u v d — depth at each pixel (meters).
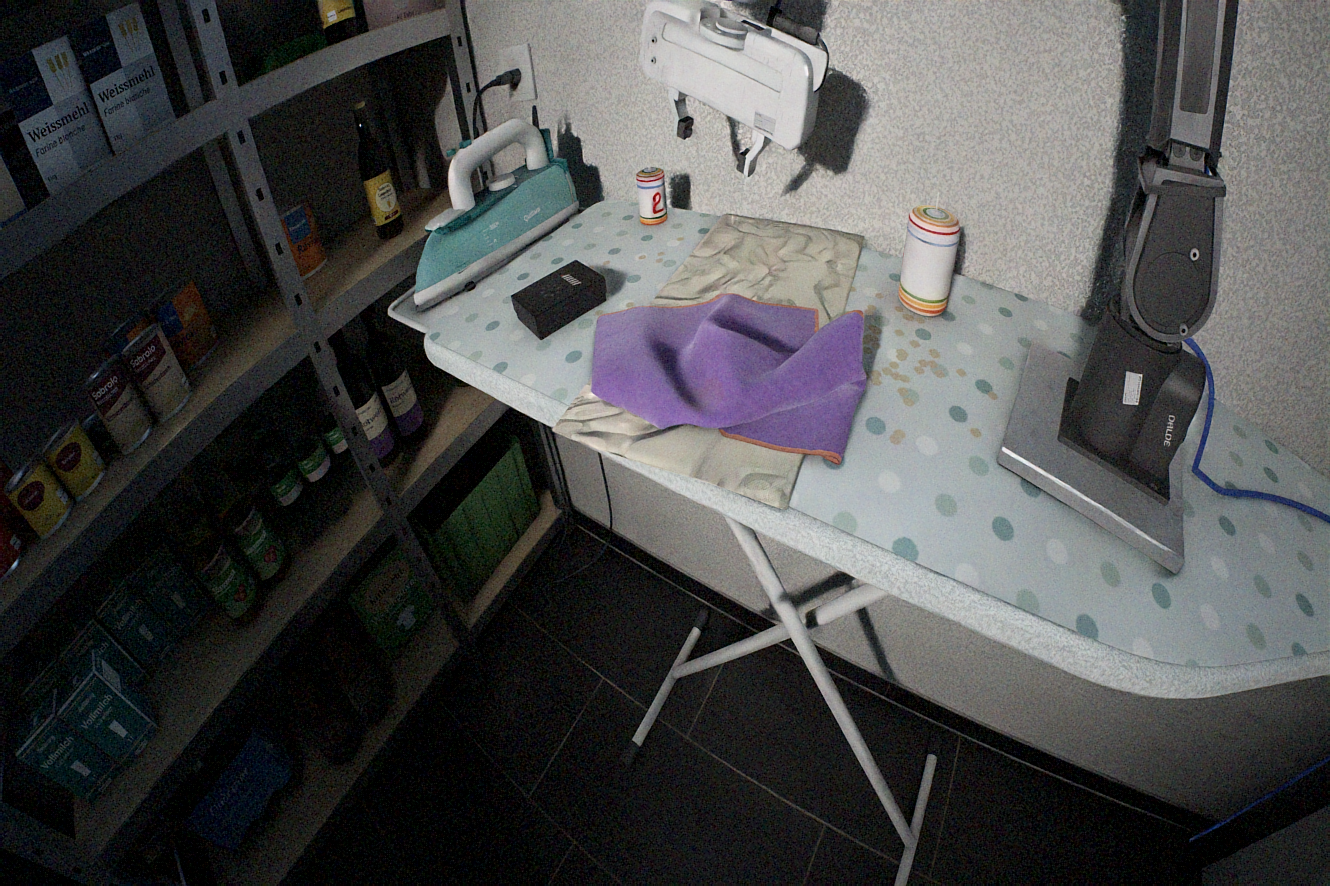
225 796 0.699
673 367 0.410
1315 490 0.225
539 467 1.482
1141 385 0.243
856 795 0.904
